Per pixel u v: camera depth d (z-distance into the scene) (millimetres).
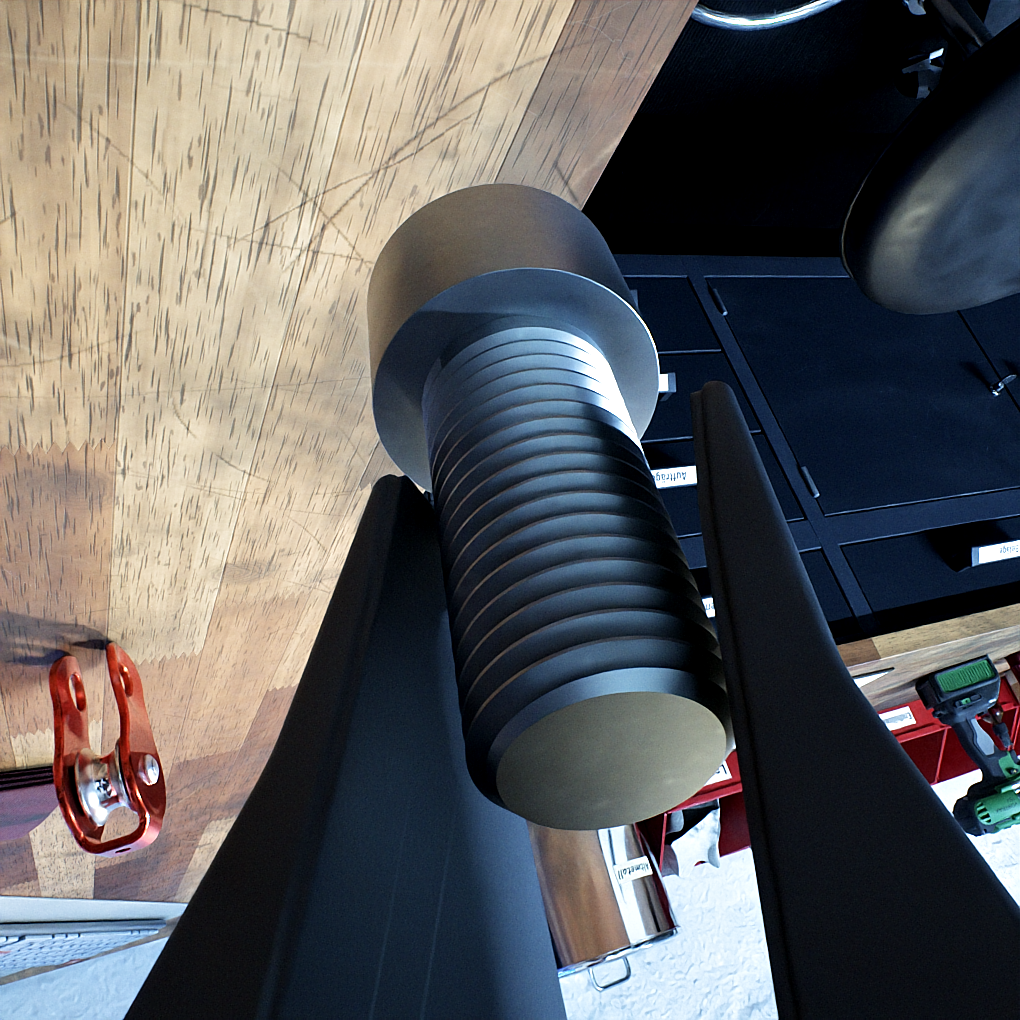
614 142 240
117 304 236
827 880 51
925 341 1562
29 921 914
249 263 237
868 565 1266
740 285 1462
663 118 1442
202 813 750
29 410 260
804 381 1405
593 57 214
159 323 246
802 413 1368
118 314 239
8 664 399
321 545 392
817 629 60
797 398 1380
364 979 69
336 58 194
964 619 1234
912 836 50
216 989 63
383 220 239
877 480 1355
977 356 1594
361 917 70
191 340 256
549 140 232
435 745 84
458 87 210
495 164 234
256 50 187
